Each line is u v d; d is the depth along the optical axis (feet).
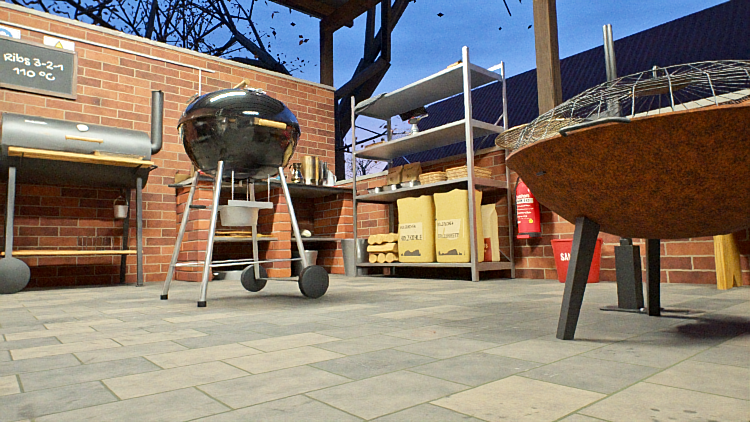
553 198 3.604
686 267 8.392
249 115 6.696
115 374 2.630
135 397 2.185
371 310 5.357
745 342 3.141
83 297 8.082
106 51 12.966
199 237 12.270
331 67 17.958
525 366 2.615
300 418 1.857
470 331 3.803
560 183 3.389
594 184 3.155
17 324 4.800
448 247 10.761
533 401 2.006
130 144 11.278
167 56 14.021
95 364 2.891
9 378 2.590
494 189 11.623
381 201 14.093
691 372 2.417
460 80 11.540
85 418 1.910
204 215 12.405
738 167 2.709
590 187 3.190
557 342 3.275
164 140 13.752
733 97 7.952
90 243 12.316
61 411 2.005
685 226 3.201
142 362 2.919
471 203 10.219
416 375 2.472
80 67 12.525
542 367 2.585
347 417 1.857
